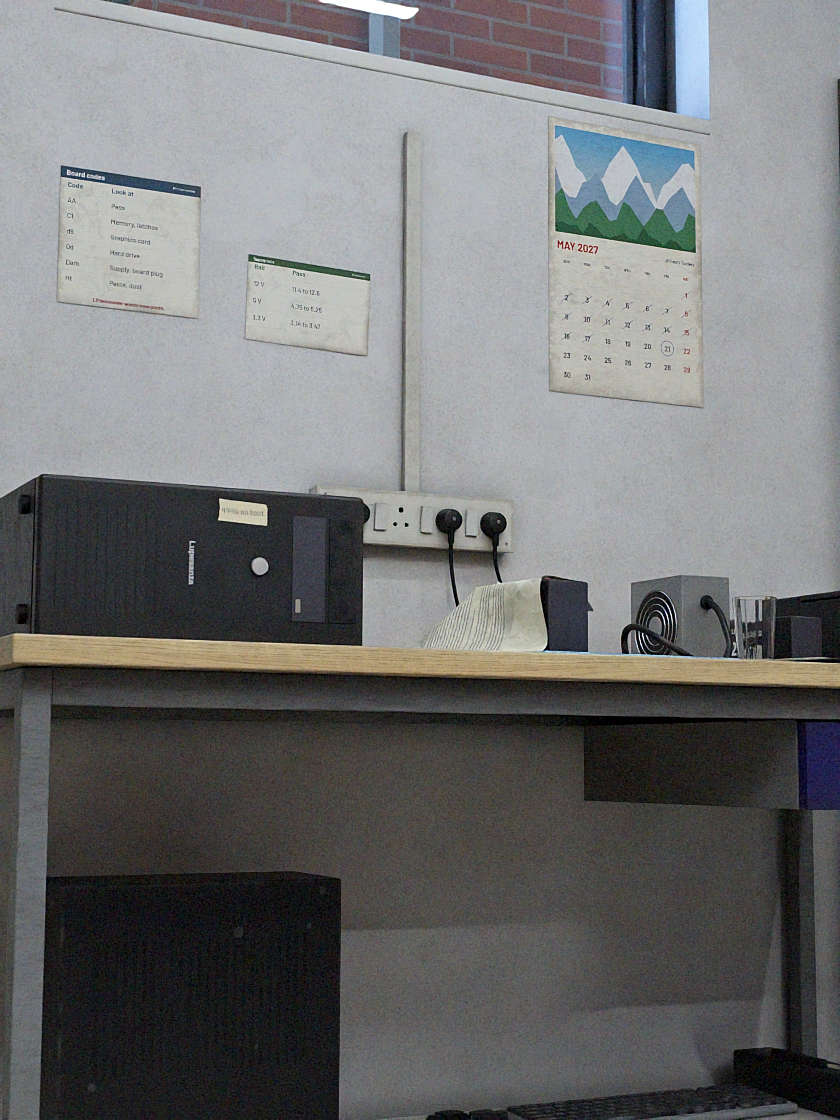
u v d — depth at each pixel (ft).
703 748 8.025
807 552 9.973
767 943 9.587
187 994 7.282
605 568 9.373
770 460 9.924
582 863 9.131
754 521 9.833
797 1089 8.679
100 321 8.286
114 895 7.190
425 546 8.791
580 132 9.578
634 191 9.695
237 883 7.426
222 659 6.130
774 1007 9.565
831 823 9.857
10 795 7.882
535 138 9.451
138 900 7.232
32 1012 5.853
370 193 8.981
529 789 9.038
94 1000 7.111
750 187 10.056
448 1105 8.664
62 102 8.312
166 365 8.408
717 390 9.811
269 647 6.211
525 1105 8.269
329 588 6.592
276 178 8.759
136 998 7.187
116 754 8.112
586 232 9.530
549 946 8.998
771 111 10.179
